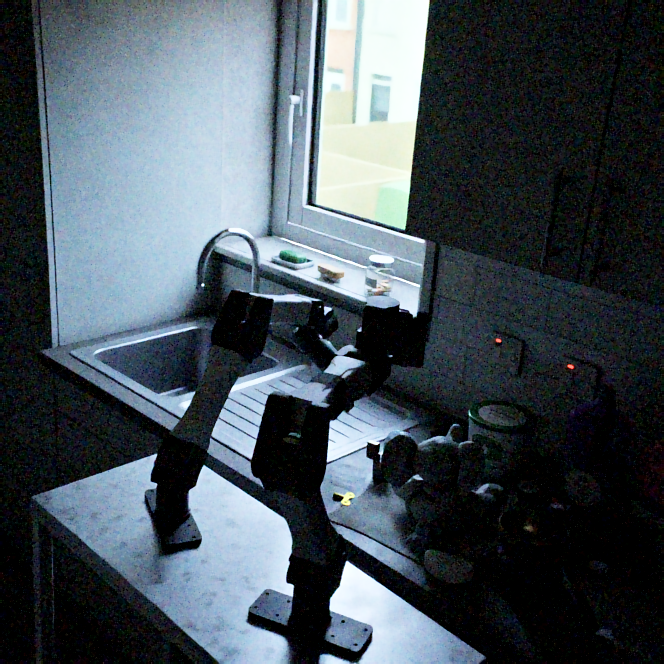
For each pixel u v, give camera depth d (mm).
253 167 2858
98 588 2642
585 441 1849
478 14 1652
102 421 2433
